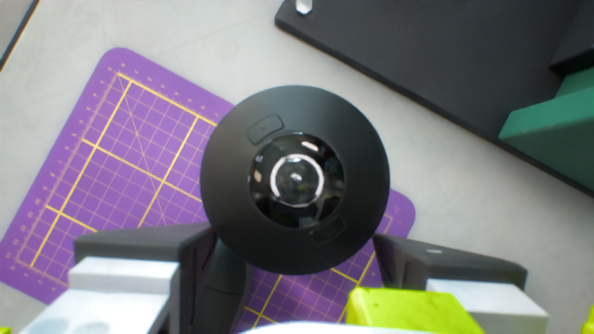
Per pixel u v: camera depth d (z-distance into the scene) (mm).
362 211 124
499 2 255
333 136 121
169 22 256
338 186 119
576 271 269
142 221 252
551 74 256
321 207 118
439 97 253
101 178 251
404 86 252
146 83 252
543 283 268
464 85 253
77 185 250
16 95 252
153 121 252
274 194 116
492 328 83
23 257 248
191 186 253
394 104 263
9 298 251
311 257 124
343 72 262
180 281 95
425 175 264
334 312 258
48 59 253
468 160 266
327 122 122
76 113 250
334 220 120
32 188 248
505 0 255
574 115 188
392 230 260
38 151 252
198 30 257
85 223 250
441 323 67
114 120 251
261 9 259
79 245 91
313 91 126
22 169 252
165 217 252
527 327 84
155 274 86
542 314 83
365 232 127
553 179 269
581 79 235
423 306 72
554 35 256
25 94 252
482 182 266
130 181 251
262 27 259
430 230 264
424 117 264
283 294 256
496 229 267
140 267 89
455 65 253
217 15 258
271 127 120
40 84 252
